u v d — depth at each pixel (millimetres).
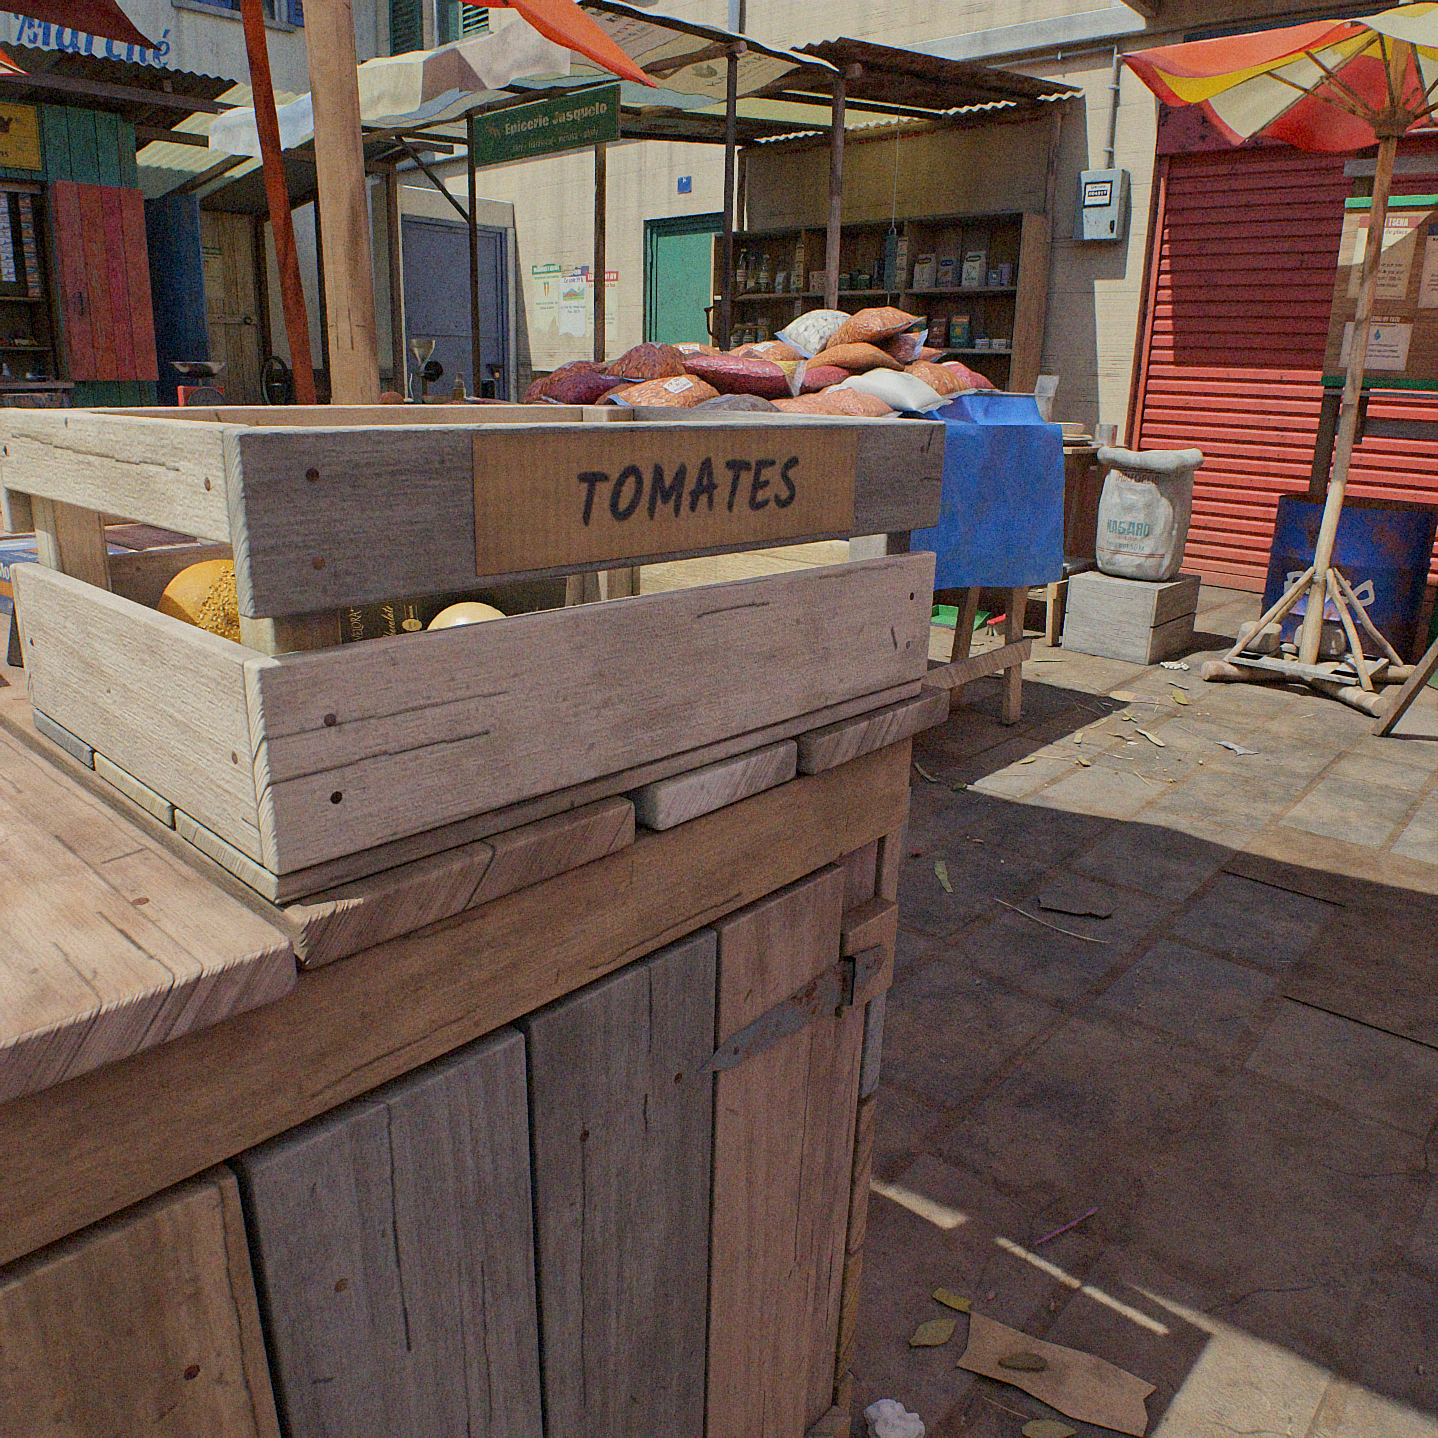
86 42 7623
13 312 7654
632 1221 549
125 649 424
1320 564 3620
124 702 437
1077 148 5552
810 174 6657
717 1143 593
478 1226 465
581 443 418
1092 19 5291
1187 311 5446
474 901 419
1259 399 5316
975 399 2747
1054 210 5704
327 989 384
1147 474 3889
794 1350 719
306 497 342
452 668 398
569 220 8128
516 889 435
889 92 5276
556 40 2625
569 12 2261
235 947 344
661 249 7662
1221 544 5584
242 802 371
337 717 367
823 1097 670
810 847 599
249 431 325
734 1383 667
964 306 6131
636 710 472
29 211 5970
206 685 373
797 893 598
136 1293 351
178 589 530
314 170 7783
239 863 384
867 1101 756
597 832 461
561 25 2201
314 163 7570
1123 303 5568
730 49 3699
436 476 375
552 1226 503
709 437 468
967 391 2724
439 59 3586
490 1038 458
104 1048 312
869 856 684
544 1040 473
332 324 1055
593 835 460
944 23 5879
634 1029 517
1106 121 5424
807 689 560
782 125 5996
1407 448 4914
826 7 6337
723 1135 595
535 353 8679
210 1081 357
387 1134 417
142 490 381
